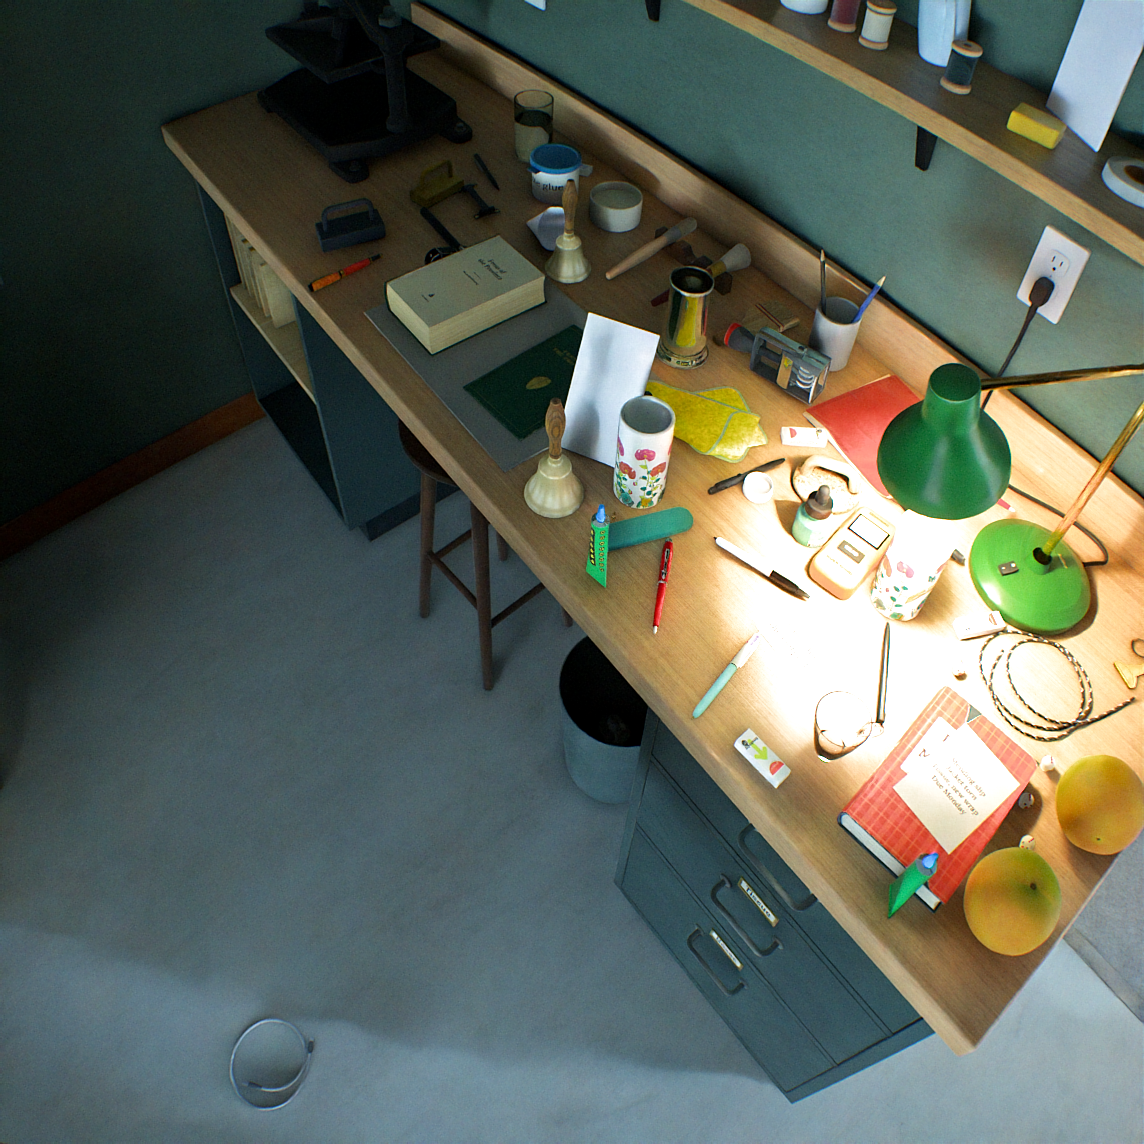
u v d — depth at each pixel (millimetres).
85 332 1963
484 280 1354
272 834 1797
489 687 2014
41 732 1892
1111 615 1100
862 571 1091
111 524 2256
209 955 1640
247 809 1825
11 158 1596
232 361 2319
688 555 1124
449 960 1671
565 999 1639
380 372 1300
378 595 2164
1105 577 1137
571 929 1719
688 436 1224
